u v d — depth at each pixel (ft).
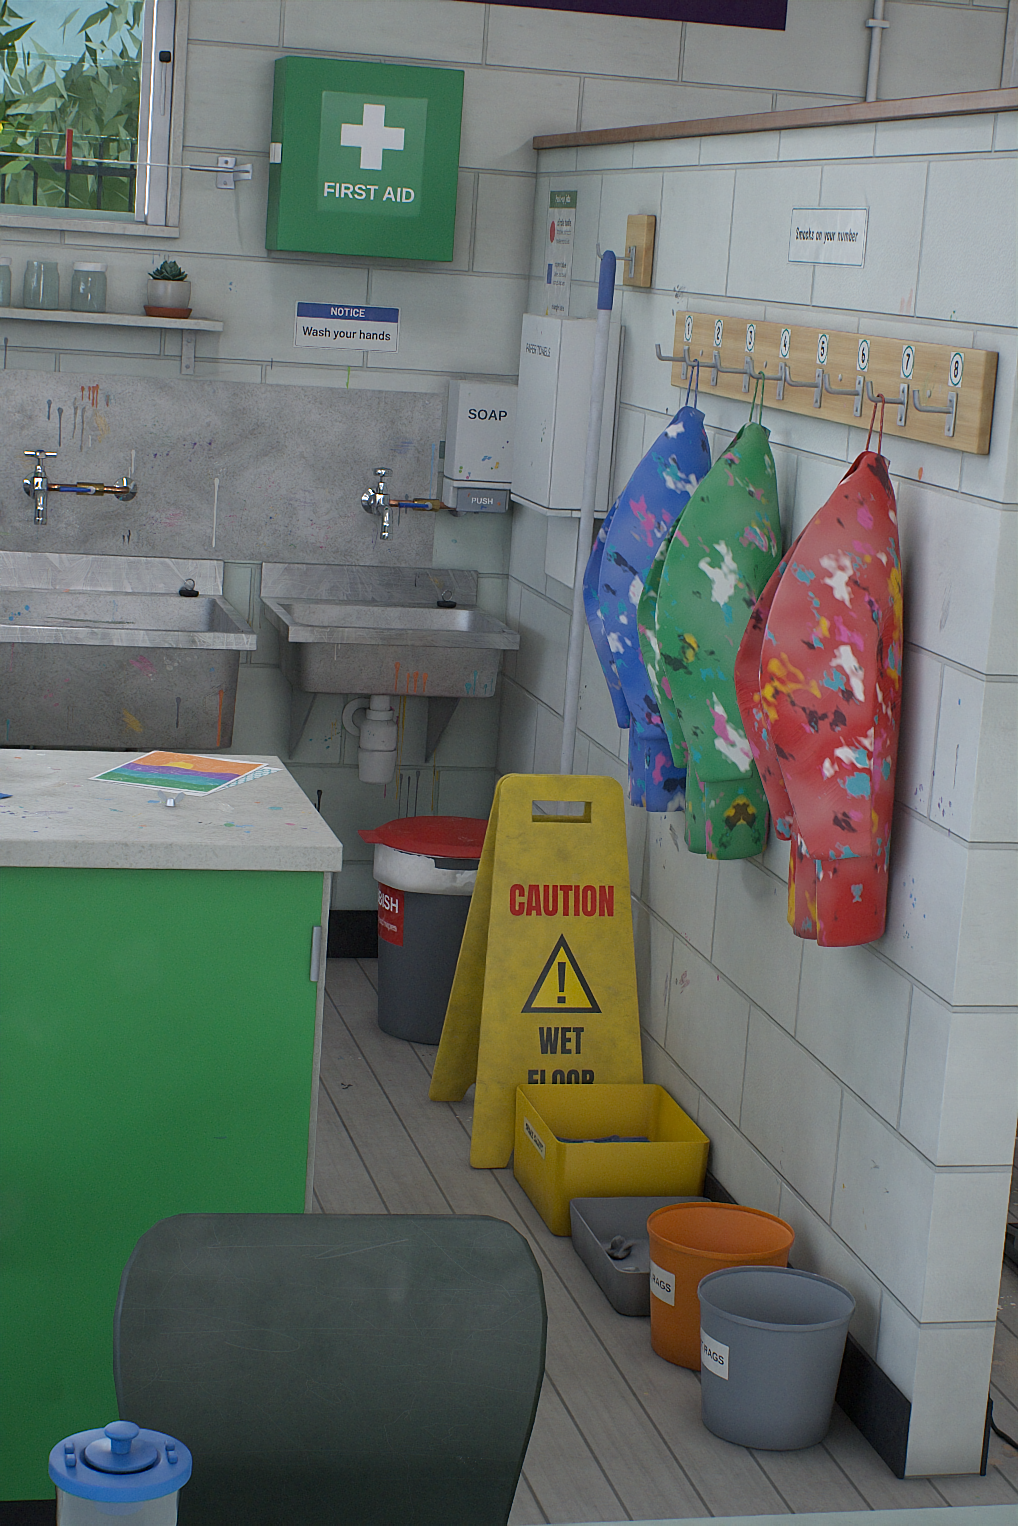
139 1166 9.688
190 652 16.234
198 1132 9.714
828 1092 12.065
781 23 18.010
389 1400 6.933
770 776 11.689
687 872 14.195
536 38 17.674
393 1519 6.928
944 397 10.808
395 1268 6.953
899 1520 5.994
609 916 14.730
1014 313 10.321
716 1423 11.356
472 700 18.411
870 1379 11.408
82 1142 9.625
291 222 17.012
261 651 18.025
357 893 18.484
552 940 14.646
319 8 17.331
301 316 17.668
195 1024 9.637
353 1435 6.917
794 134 12.845
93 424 17.499
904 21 18.200
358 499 17.976
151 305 17.163
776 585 11.525
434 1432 6.946
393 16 17.444
